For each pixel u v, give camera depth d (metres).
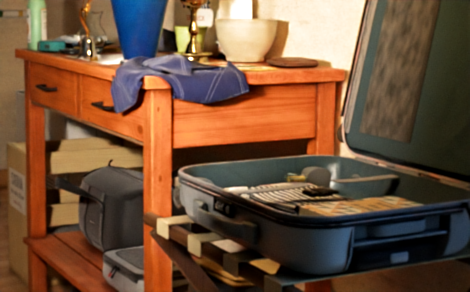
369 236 1.517
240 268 1.591
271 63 2.333
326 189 1.759
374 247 1.590
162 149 2.097
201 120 2.144
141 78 2.058
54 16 4.272
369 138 1.955
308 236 1.466
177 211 2.685
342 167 1.989
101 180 2.832
